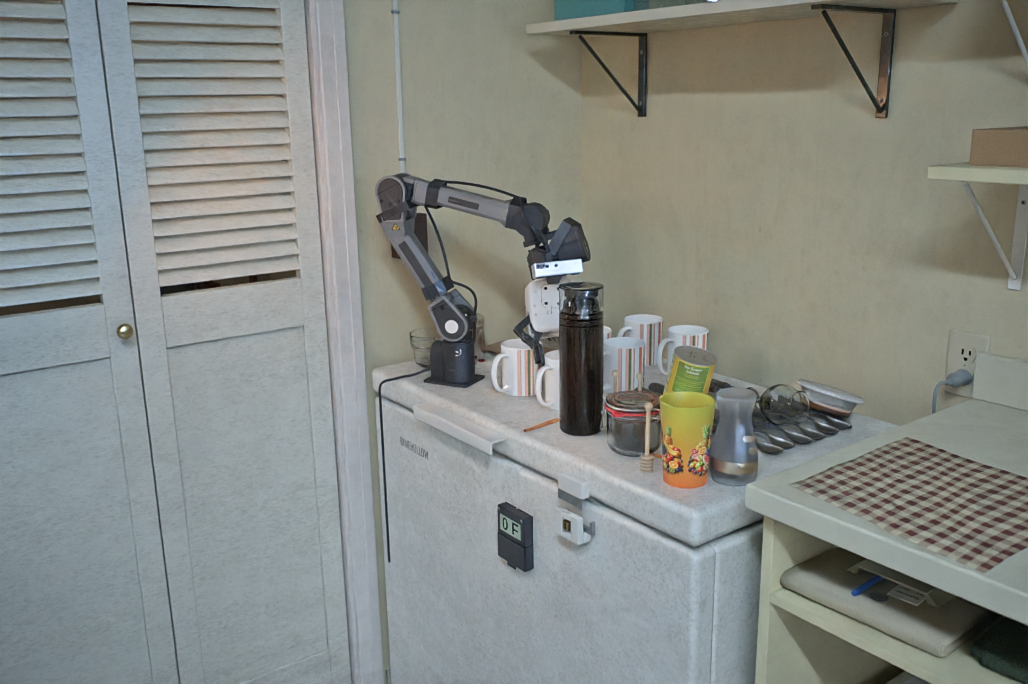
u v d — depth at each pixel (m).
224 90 1.775
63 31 1.598
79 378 1.724
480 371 1.962
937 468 1.279
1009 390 1.519
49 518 1.740
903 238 1.649
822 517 1.150
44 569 1.752
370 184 1.975
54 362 1.685
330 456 2.061
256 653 2.056
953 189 1.562
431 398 1.814
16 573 1.724
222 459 1.921
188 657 1.951
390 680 2.246
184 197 1.769
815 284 1.814
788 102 1.796
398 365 2.018
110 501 1.801
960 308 1.586
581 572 1.514
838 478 1.253
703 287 2.050
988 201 1.519
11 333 1.634
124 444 1.787
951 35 1.523
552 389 1.700
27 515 1.716
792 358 1.887
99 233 1.688
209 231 1.831
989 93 1.490
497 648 1.771
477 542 1.766
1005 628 1.129
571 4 1.967
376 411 2.023
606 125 2.214
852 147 1.701
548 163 2.246
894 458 1.318
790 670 1.349
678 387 1.623
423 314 2.116
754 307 1.944
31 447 1.697
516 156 2.186
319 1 1.819
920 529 1.102
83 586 1.802
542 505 1.572
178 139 1.750
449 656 1.935
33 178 1.624
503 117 2.143
